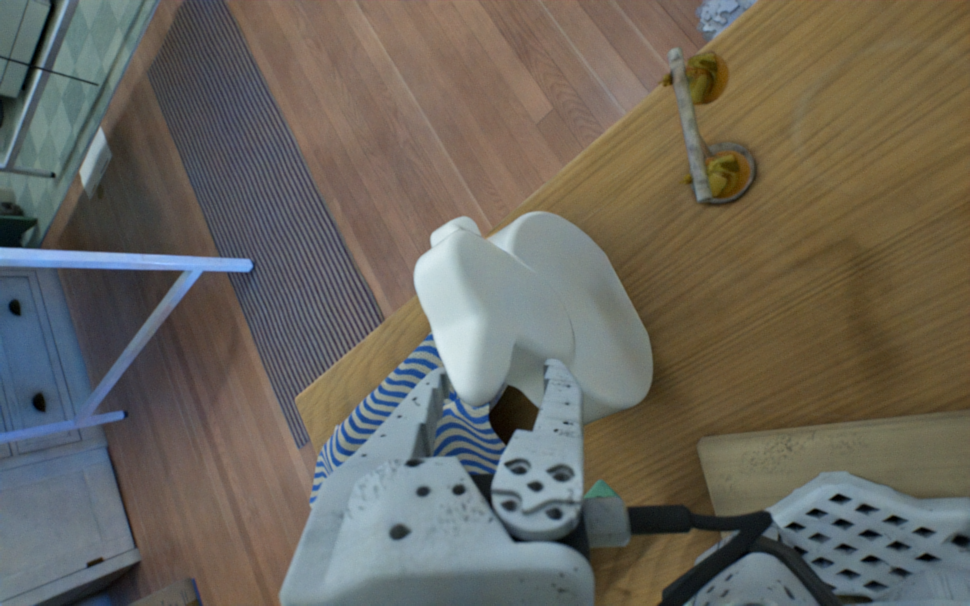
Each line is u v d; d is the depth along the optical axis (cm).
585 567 9.6
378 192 145.9
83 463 239.2
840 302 22.7
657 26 102.4
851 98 22.3
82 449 241.9
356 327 151.3
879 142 21.8
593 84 110.0
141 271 226.6
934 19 20.7
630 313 27.0
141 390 229.8
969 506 18.7
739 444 23.8
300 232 164.5
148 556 230.6
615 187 28.2
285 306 169.9
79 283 264.6
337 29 153.3
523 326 18.6
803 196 23.4
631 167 27.7
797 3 23.3
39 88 234.3
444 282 17.6
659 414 27.2
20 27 269.5
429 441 16.0
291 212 166.7
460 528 10.1
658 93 26.8
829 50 22.7
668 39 101.3
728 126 25.0
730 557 11.2
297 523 170.6
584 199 29.2
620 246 28.1
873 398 22.2
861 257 22.3
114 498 240.2
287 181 167.1
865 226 22.2
